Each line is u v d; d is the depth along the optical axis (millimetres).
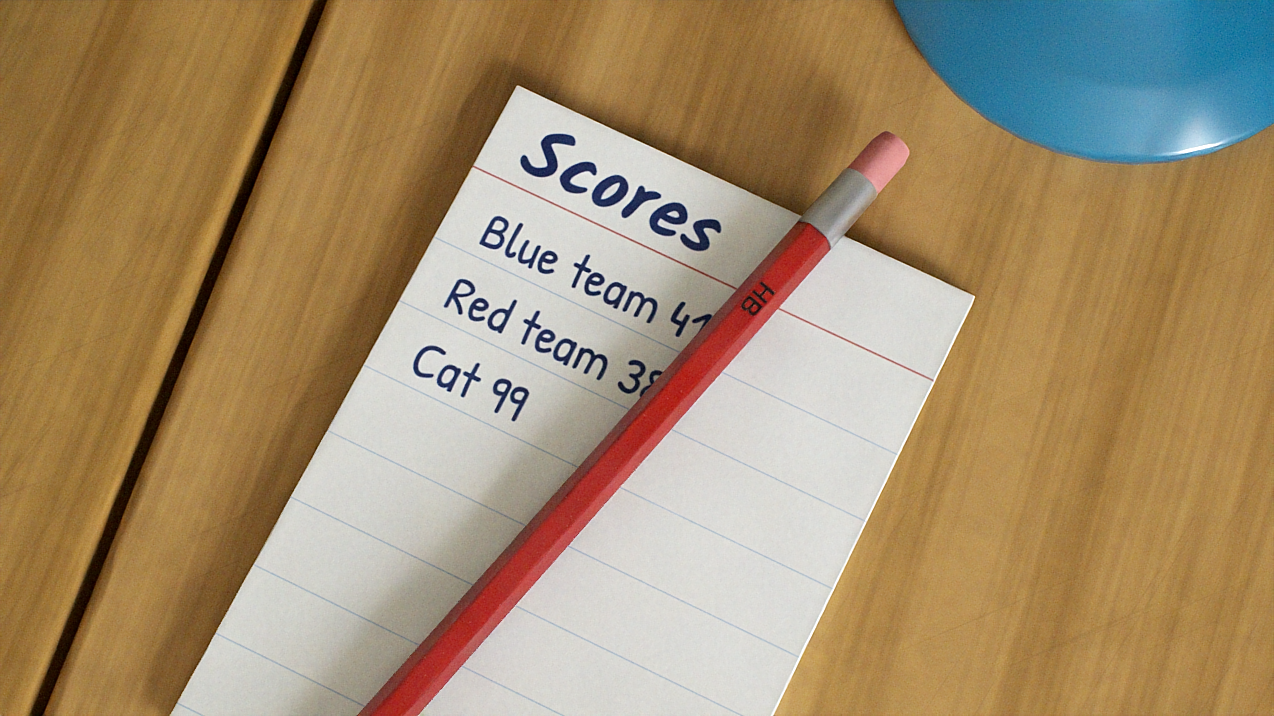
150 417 557
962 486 551
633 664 535
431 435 547
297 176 568
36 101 572
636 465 542
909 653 541
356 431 547
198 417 553
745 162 571
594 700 532
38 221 564
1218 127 568
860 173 557
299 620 536
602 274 558
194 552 545
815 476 546
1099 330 561
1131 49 565
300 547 540
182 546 545
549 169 564
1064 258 566
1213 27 566
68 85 573
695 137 572
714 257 559
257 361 556
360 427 547
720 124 573
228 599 542
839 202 555
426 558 540
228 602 542
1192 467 553
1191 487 552
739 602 539
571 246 559
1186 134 568
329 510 542
